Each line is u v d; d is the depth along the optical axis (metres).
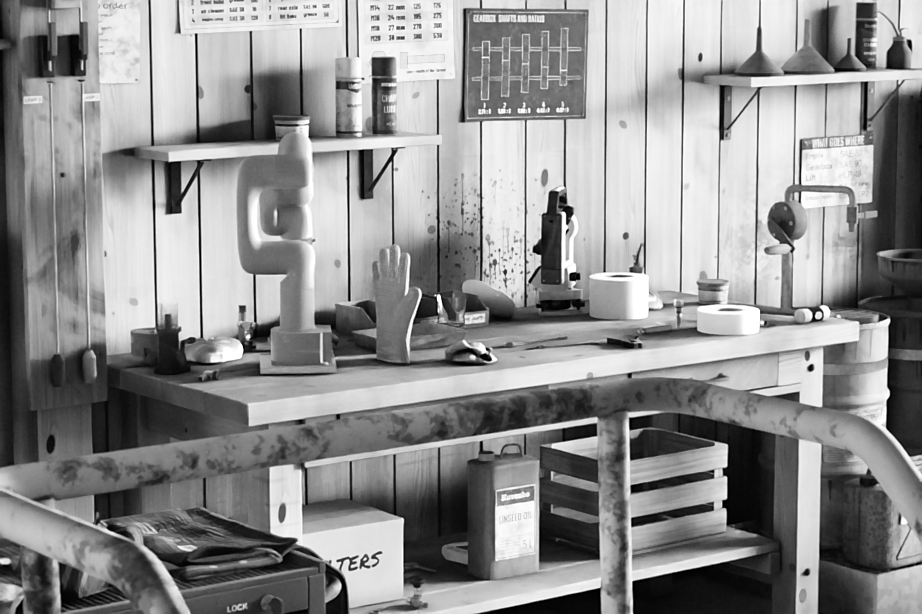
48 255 5.503
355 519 5.762
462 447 6.503
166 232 5.870
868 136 7.294
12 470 1.585
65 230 5.521
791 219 6.781
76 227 5.537
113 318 5.811
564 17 6.534
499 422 1.819
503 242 6.502
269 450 1.696
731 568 6.556
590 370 5.751
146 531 3.968
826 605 6.651
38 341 5.514
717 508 6.396
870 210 7.347
